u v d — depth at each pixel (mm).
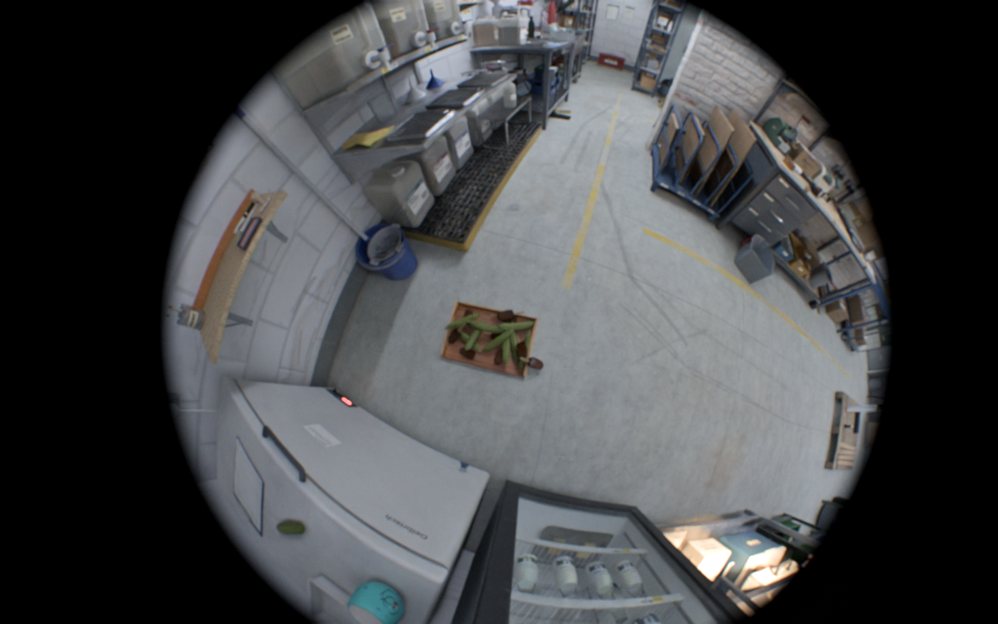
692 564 348
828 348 1196
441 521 509
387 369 1211
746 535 652
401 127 614
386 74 562
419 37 337
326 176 700
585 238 1393
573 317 1278
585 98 1955
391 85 669
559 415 1162
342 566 246
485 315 1276
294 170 476
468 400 1179
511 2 682
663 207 1481
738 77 507
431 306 1295
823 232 973
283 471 303
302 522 269
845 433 796
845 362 1134
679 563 372
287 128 351
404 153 661
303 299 866
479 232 1404
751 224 1159
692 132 1035
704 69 611
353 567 251
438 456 1002
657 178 1388
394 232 1128
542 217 1429
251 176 322
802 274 1150
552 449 1120
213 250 281
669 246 1395
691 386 1181
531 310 1287
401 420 1146
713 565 534
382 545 298
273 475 294
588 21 1522
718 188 1137
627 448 1111
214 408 336
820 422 1004
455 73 993
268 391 550
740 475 1002
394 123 660
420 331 1262
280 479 295
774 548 405
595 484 1067
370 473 574
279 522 252
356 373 1202
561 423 1152
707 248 1406
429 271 1345
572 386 1195
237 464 275
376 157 687
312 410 706
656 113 1964
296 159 484
